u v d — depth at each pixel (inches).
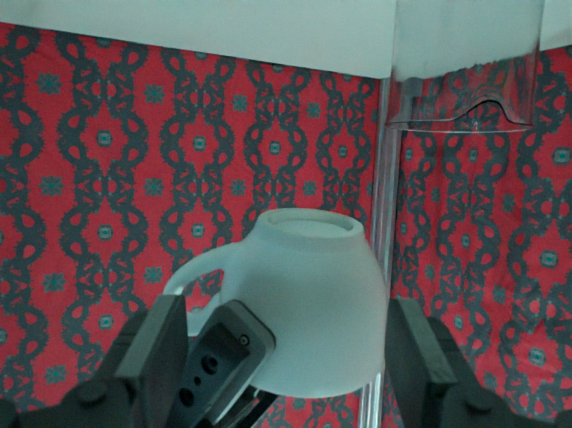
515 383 30.58
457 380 3.99
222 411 5.77
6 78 27.38
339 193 39.97
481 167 32.72
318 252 5.72
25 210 28.84
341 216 6.84
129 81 30.86
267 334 5.49
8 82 27.46
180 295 4.99
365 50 29.97
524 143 29.56
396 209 40.92
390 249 40.74
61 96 29.21
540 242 28.98
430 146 37.32
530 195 29.24
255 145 35.91
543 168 28.61
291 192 37.75
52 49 28.63
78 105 29.73
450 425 3.26
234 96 34.34
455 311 35.47
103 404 3.40
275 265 5.73
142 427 3.90
